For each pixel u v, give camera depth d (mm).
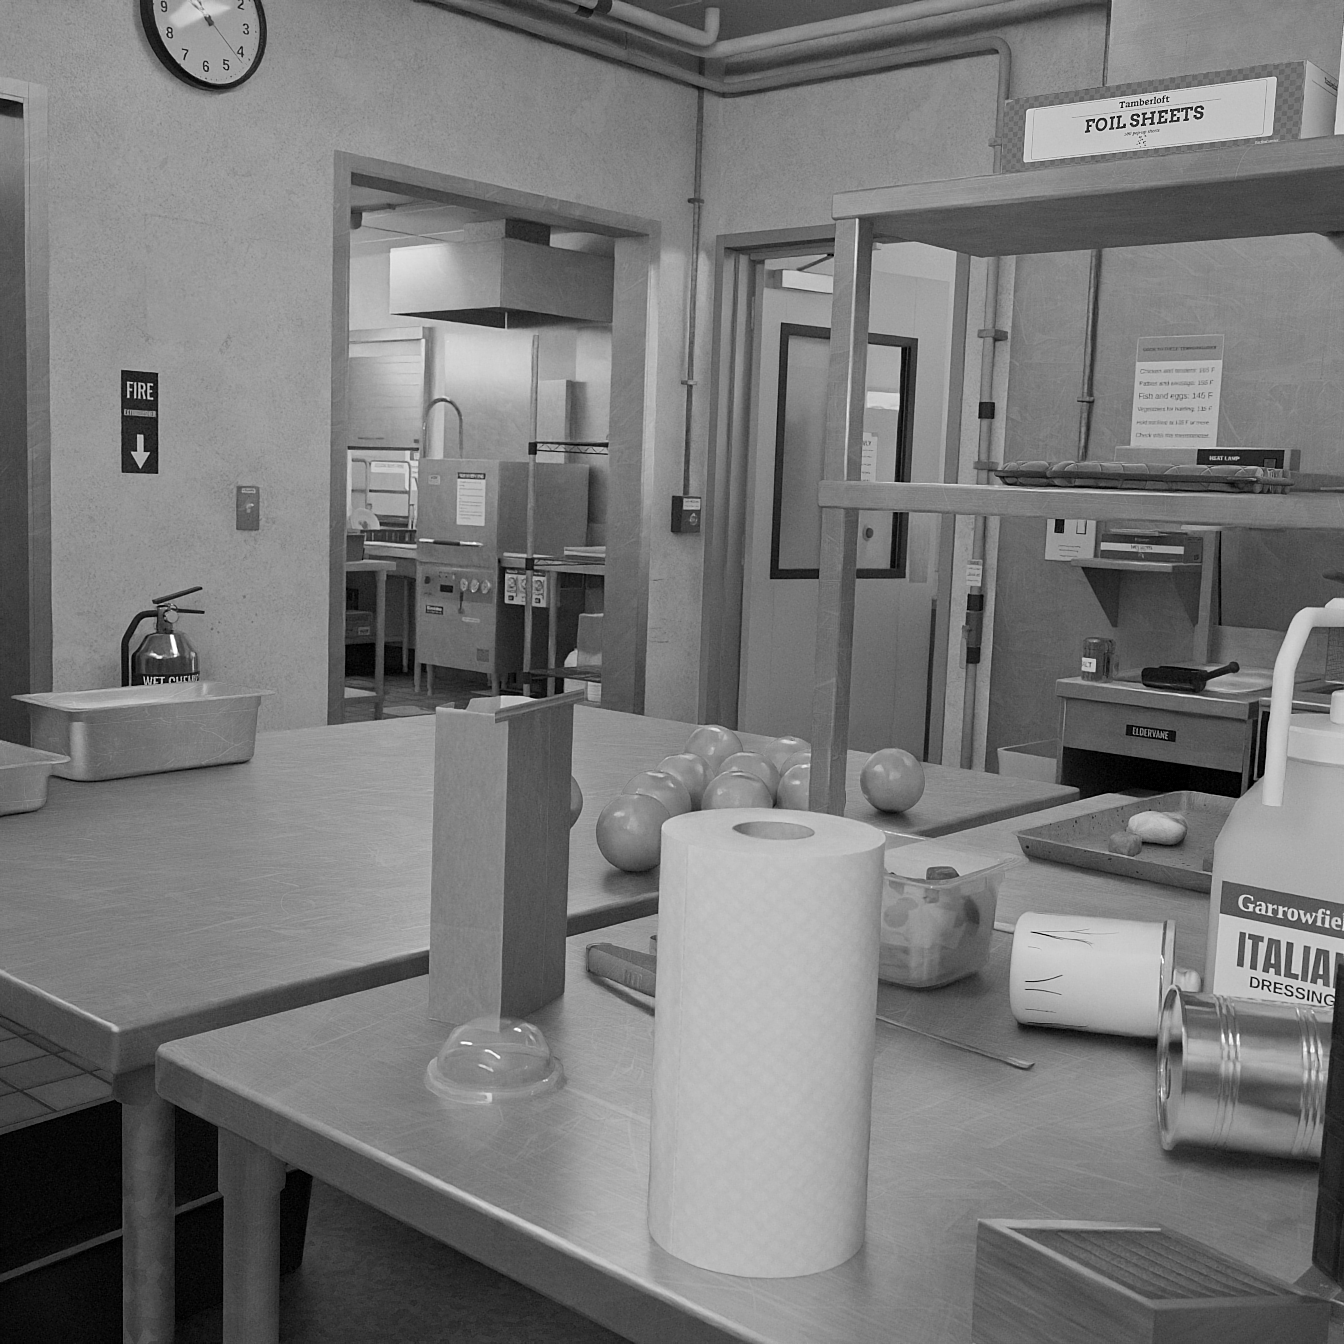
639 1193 950
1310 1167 1022
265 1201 1172
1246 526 1405
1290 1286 811
